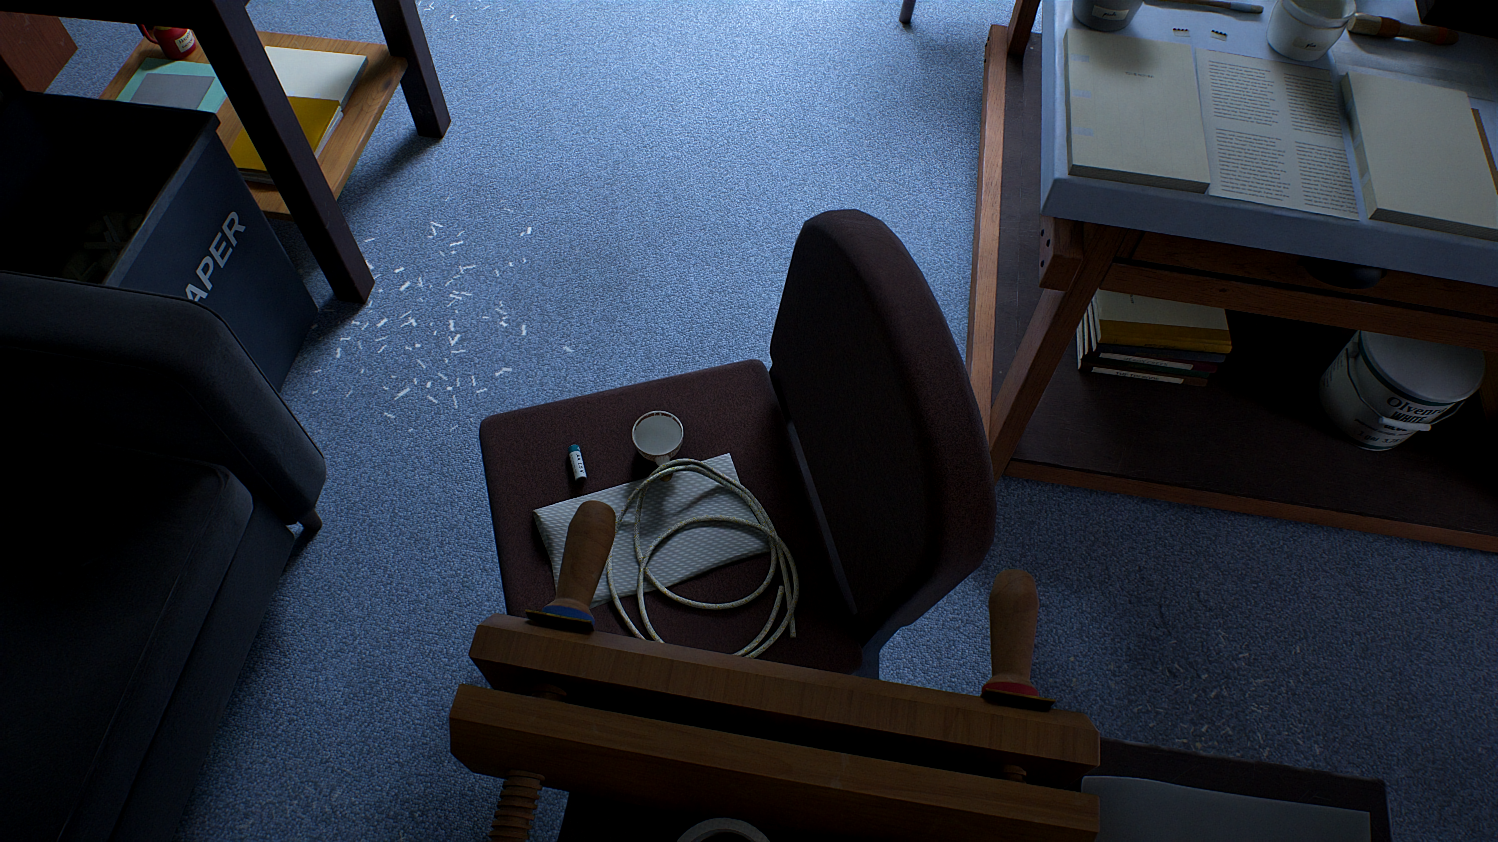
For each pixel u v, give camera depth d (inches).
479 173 83.05
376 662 61.50
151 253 55.31
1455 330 46.27
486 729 26.96
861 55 91.65
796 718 27.44
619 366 73.26
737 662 28.56
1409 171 39.54
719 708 27.92
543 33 92.50
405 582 64.27
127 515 47.85
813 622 45.52
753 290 77.13
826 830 27.59
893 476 38.10
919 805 26.08
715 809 27.65
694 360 73.66
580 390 72.13
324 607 63.26
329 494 67.42
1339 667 62.37
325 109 73.03
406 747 58.87
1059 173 39.88
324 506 66.95
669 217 80.85
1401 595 64.98
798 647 44.90
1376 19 44.42
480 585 64.29
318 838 56.06
